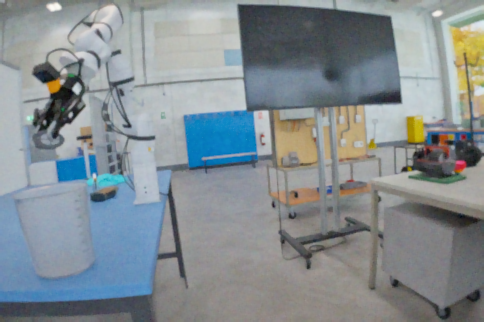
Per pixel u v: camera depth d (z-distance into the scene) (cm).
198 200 498.9
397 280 166.7
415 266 142.2
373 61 229.3
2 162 156.8
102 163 566.0
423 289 135.1
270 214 378.3
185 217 397.5
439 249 124.6
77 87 56.5
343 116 376.8
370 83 229.8
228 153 986.9
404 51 1174.0
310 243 242.4
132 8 922.8
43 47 858.5
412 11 1179.2
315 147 376.0
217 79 996.6
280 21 209.3
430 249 130.9
